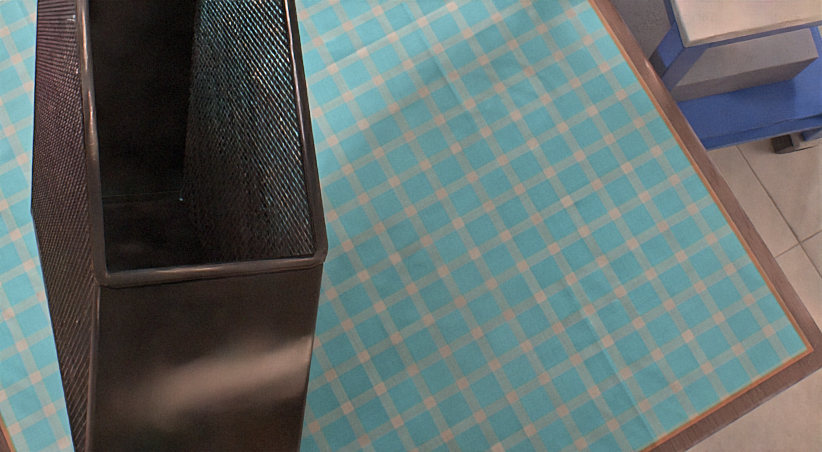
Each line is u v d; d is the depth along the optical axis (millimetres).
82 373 529
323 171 928
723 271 904
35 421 868
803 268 1641
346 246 909
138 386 502
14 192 922
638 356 884
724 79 1413
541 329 890
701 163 932
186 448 523
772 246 1651
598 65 956
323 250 515
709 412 871
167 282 487
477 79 952
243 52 630
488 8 971
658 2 1428
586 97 948
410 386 877
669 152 933
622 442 864
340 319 892
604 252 908
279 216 573
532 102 946
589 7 972
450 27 966
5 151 932
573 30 966
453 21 968
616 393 875
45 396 873
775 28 941
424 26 966
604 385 877
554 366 881
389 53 959
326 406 872
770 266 906
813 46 1411
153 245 721
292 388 533
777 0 936
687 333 889
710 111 1488
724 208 919
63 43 584
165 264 704
